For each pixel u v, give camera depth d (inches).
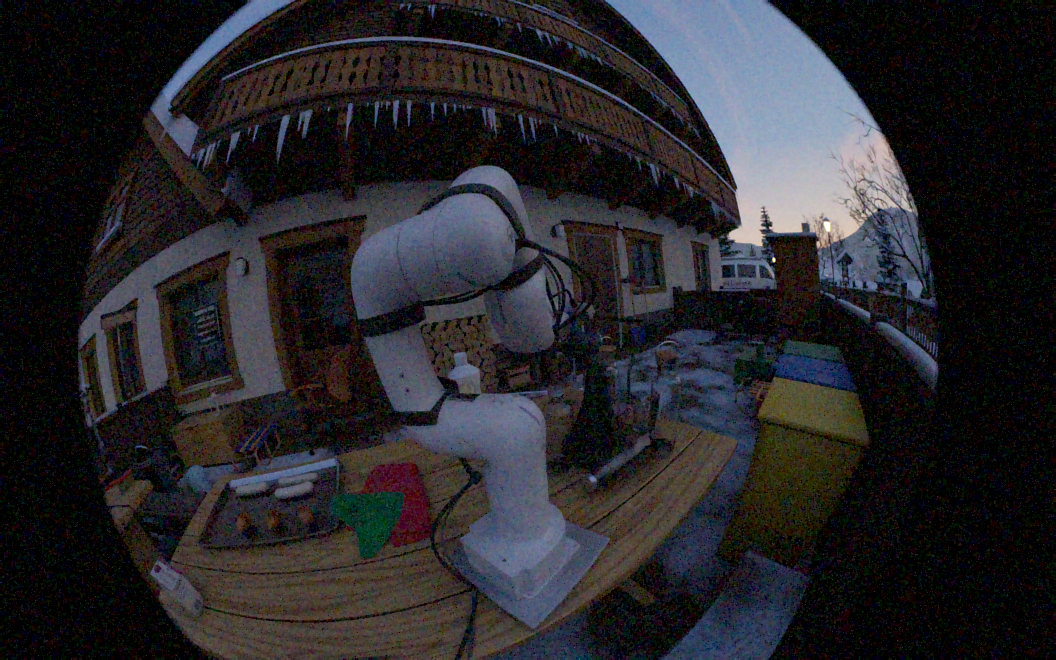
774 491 19.32
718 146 224.52
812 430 15.09
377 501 19.13
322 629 6.42
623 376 128.15
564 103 93.15
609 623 22.68
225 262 68.47
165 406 46.54
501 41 88.73
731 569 22.63
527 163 127.08
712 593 20.33
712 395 86.52
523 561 10.51
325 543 13.84
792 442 17.76
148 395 33.52
